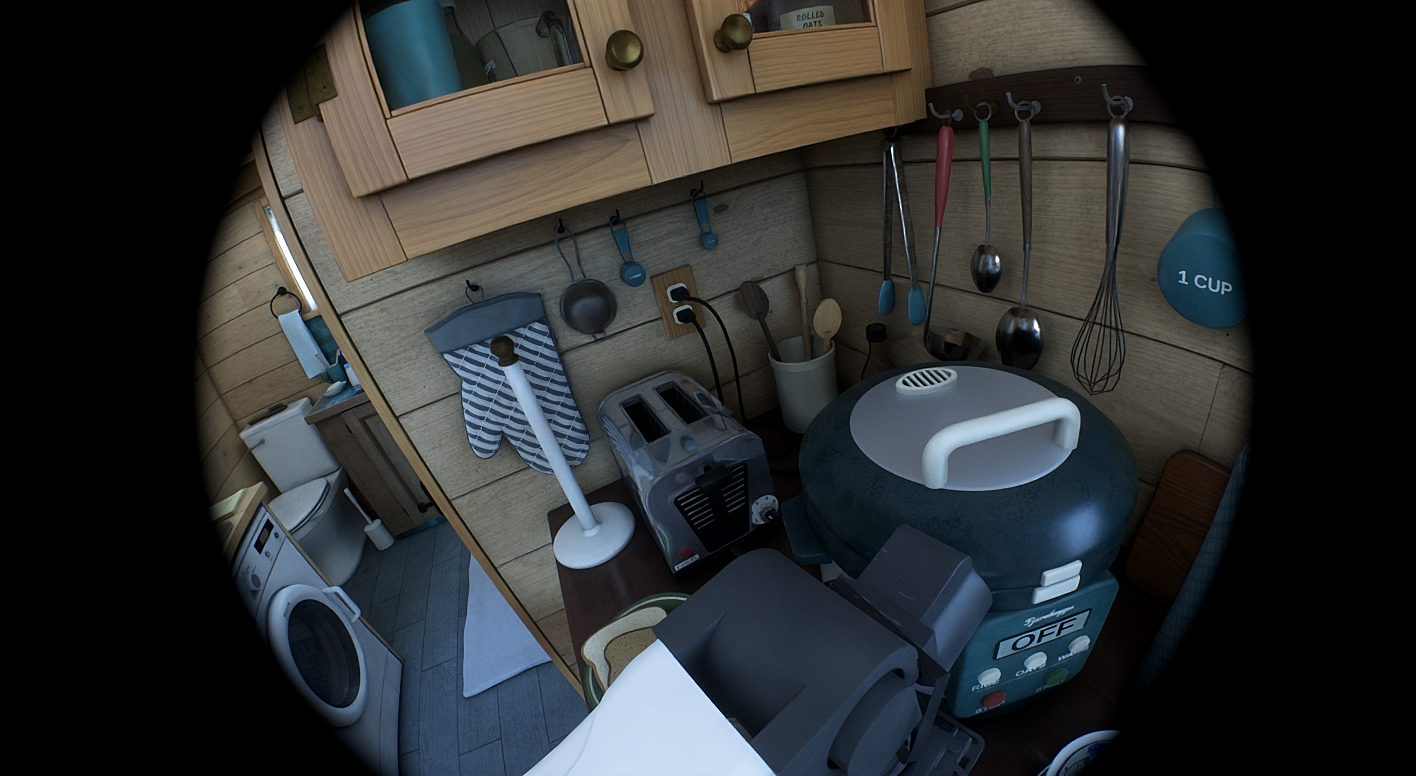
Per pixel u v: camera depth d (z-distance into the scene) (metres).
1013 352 0.504
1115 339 0.430
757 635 0.149
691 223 0.741
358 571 2.122
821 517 0.359
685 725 0.129
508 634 1.634
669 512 0.555
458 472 0.718
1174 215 0.335
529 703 1.387
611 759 0.124
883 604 0.200
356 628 1.402
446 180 0.341
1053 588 0.272
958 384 0.407
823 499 0.359
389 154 0.302
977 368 0.427
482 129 0.323
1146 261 0.374
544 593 0.867
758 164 0.754
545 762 0.128
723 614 0.160
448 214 0.350
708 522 0.584
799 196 0.805
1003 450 0.323
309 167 0.295
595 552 0.677
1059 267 0.458
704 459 0.552
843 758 0.128
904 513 0.309
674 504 0.552
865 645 0.139
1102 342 0.432
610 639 0.521
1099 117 0.347
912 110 0.496
